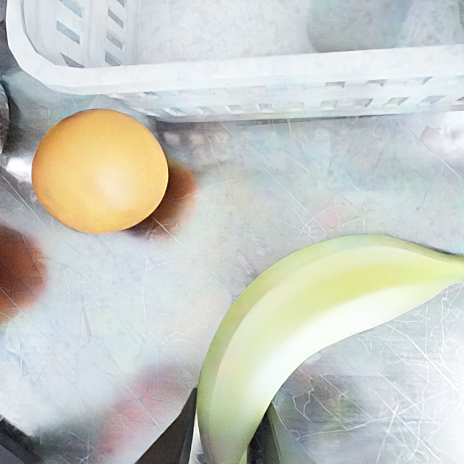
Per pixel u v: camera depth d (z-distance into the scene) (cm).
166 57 26.7
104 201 19.4
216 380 19.9
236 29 26.1
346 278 18.9
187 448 19.4
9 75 28.9
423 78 23.8
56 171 18.7
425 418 22.0
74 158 18.6
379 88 18.9
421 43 24.1
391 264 19.0
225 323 21.3
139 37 27.2
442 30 24.0
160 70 16.0
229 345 19.8
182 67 15.9
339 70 14.9
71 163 18.6
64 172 18.6
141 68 16.1
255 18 26.0
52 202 19.6
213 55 26.2
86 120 19.5
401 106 22.4
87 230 20.9
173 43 26.7
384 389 22.5
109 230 21.3
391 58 14.6
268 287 19.9
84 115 19.9
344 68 14.8
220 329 21.5
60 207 19.6
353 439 22.4
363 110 23.3
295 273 19.4
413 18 24.3
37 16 18.4
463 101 21.9
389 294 18.7
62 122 19.9
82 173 18.6
